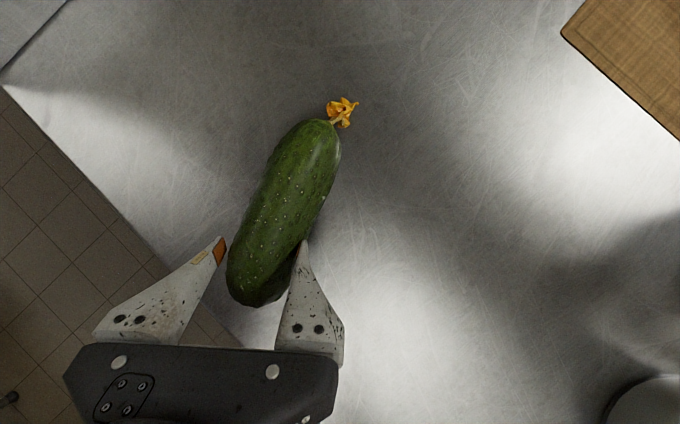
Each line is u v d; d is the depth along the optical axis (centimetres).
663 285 22.4
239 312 23.5
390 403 23.5
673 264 22.3
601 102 21.9
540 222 22.5
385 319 23.2
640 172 22.1
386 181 22.6
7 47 22.1
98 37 22.7
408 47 22.1
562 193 22.3
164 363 12.1
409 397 23.4
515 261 22.7
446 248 22.8
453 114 22.2
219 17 22.4
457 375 23.2
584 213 22.3
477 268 22.8
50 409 116.2
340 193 22.8
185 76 22.7
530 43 21.8
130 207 23.3
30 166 111.6
